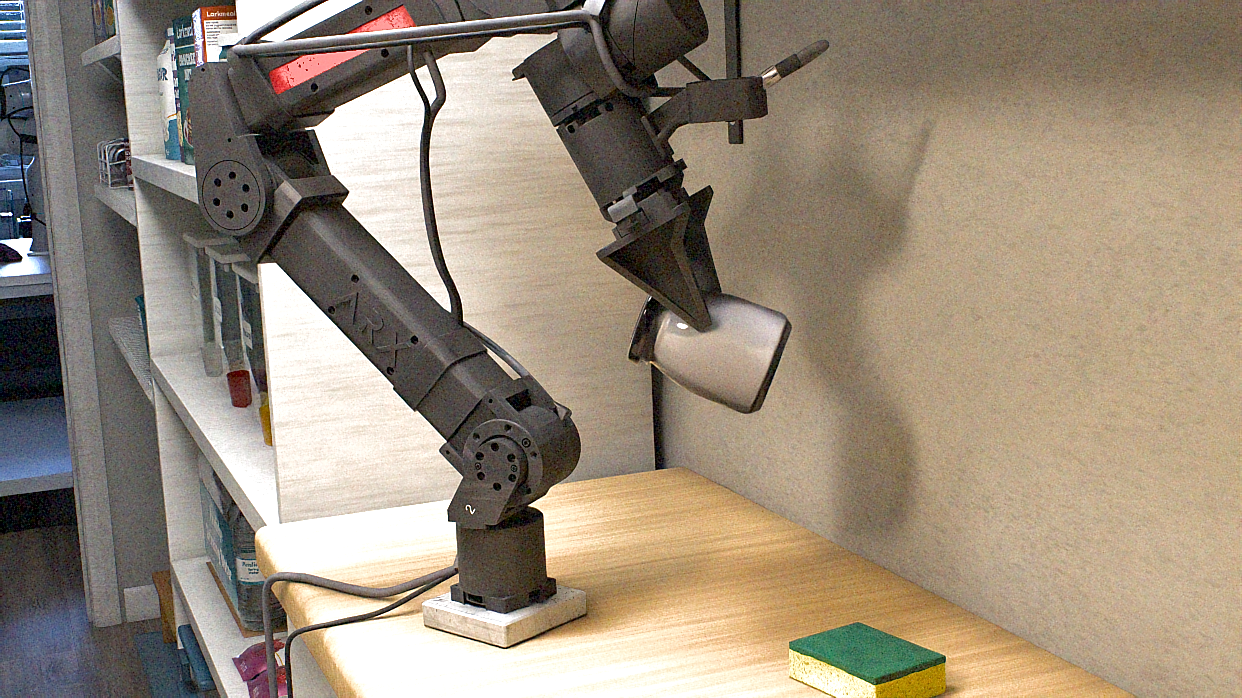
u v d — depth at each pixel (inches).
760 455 53.86
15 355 287.41
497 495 41.38
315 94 42.08
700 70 52.04
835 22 46.21
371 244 43.79
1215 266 32.86
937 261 42.52
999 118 39.27
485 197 57.37
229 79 43.05
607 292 59.66
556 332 59.12
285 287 55.15
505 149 57.40
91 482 152.67
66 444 196.22
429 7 40.11
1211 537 33.80
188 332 100.52
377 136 55.61
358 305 42.66
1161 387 34.78
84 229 149.85
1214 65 32.29
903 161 43.57
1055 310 37.99
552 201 58.34
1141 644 36.31
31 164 198.18
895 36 43.30
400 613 44.74
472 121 56.80
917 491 44.68
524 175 57.80
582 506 55.07
